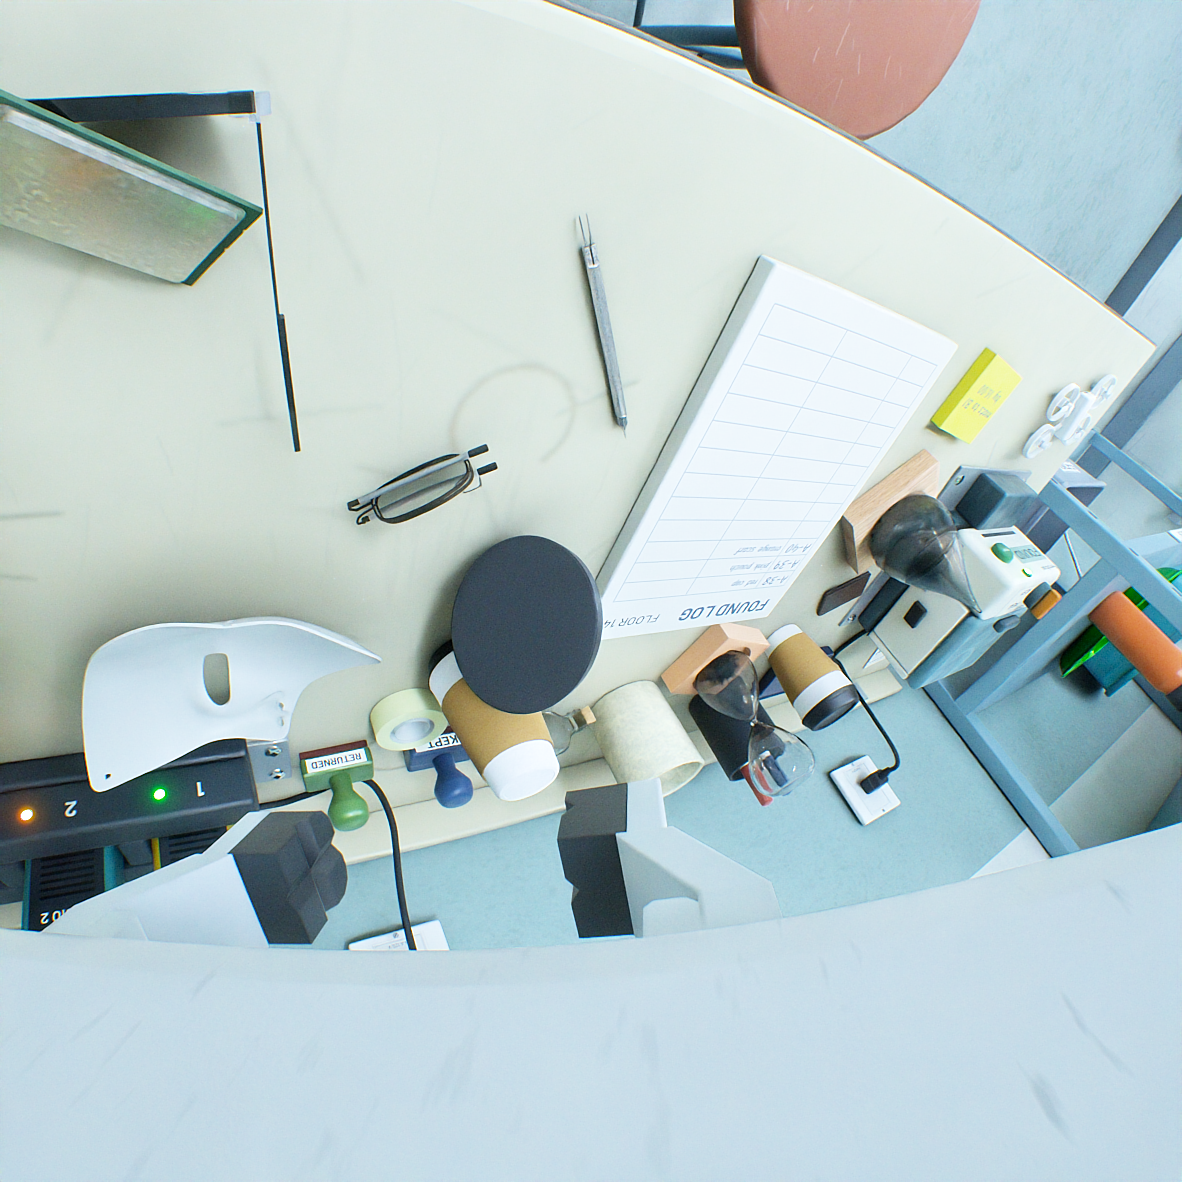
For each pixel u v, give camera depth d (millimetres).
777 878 655
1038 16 959
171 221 156
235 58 153
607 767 685
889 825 754
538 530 378
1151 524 1829
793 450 401
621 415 329
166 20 138
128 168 134
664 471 369
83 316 186
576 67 195
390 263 226
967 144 1147
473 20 172
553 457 340
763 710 651
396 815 571
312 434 267
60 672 292
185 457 245
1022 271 380
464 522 348
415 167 202
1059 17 974
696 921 56
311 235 204
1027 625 1287
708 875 64
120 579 271
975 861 746
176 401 226
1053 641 825
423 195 211
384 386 266
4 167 123
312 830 96
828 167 265
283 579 320
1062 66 1068
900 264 332
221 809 353
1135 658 764
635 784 92
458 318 256
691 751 542
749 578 503
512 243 240
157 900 75
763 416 364
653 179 241
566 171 225
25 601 253
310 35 157
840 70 508
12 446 204
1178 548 879
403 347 256
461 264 238
